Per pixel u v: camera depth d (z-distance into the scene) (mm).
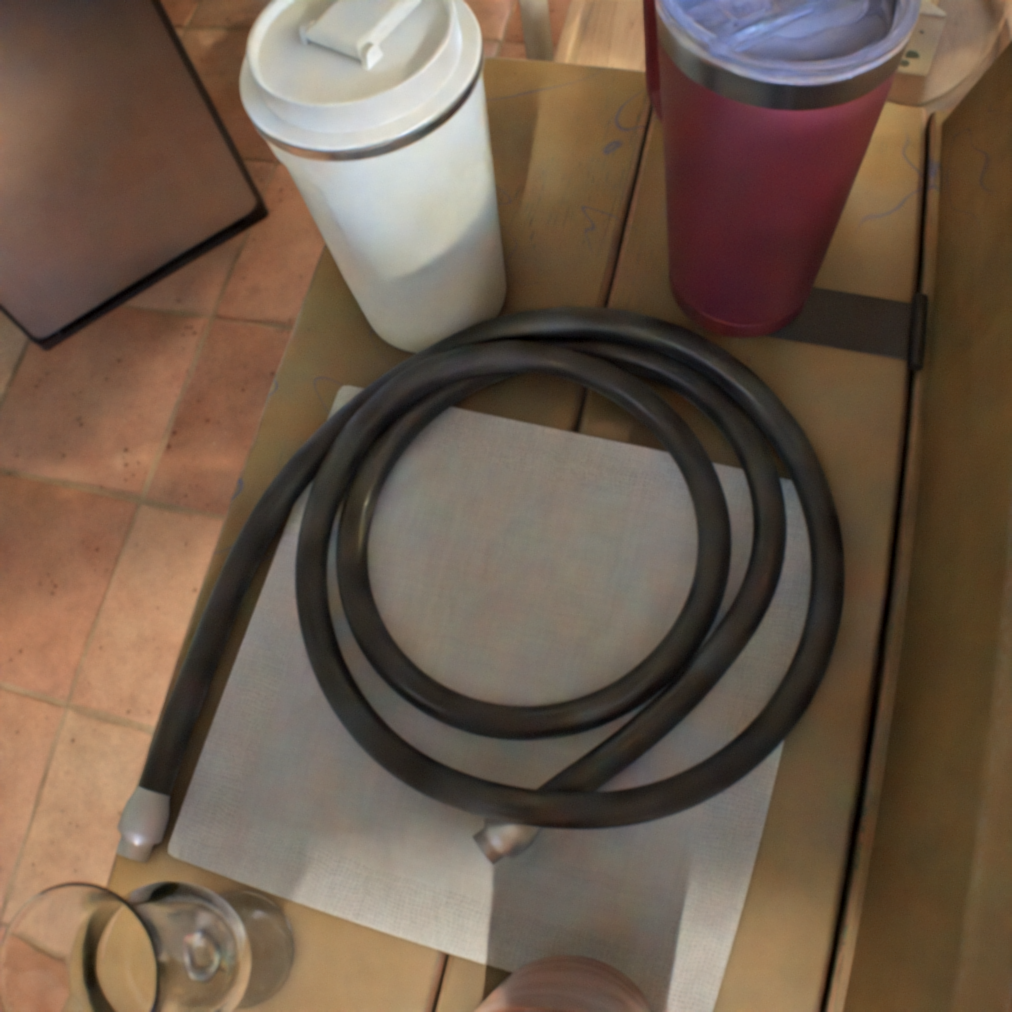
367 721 394
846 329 450
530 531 435
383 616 430
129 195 959
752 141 319
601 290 476
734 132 319
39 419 1048
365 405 441
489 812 364
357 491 437
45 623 959
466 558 435
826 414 438
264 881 396
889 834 361
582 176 502
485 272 432
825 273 464
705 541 410
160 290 1088
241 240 1100
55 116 834
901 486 429
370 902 388
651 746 386
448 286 420
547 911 378
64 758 905
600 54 740
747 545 420
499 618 423
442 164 348
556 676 411
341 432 442
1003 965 288
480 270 427
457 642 422
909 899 333
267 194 1117
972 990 287
